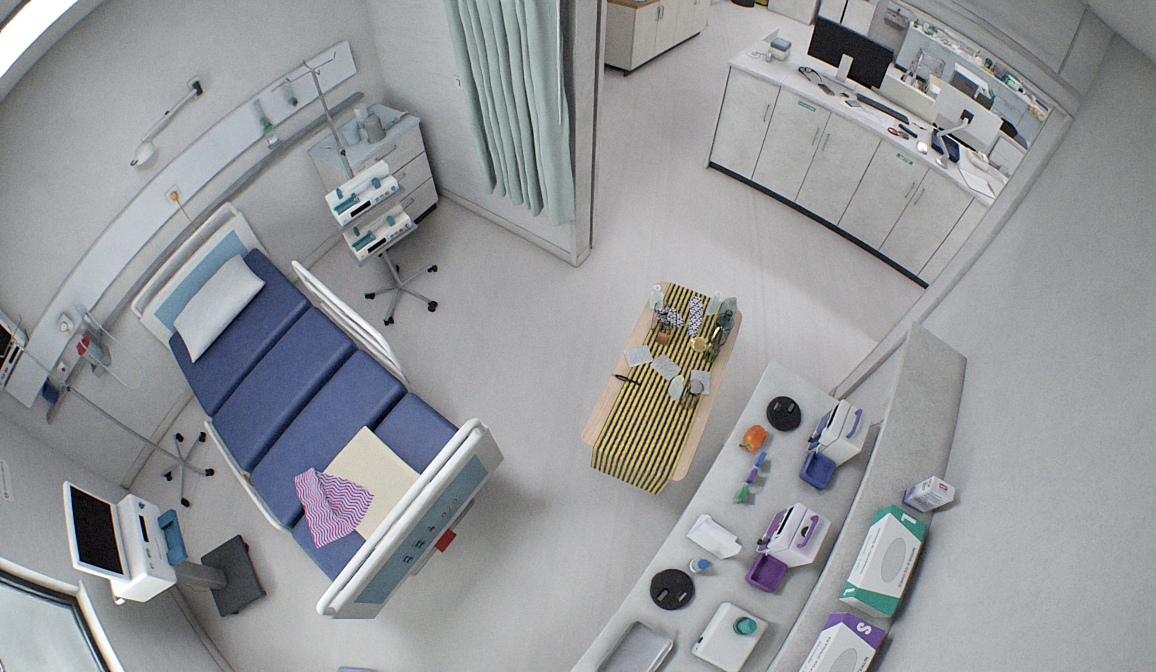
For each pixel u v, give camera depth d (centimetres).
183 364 190.3
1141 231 40.3
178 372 232.2
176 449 219.9
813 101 270.8
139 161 135.2
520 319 291.5
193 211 198.0
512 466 244.1
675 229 335.3
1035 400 69.2
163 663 111.8
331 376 199.5
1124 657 14.7
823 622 79.7
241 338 200.5
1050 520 47.5
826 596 82.8
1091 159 62.5
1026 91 452.0
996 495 68.8
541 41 163.7
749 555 140.3
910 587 81.2
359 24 227.1
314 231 297.8
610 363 277.7
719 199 355.1
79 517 85.4
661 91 442.4
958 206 249.2
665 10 423.9
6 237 75.1
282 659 173.3
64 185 105.0
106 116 112.8
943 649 55.3
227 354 195.2
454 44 184.6
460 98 249.8
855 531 90.1
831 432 142.3
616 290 305.0
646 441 165.2
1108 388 44.4
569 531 227.3
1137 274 41.0
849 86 282.2
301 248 294.4
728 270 317.3
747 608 130.8
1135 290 41.2
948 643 55.2
